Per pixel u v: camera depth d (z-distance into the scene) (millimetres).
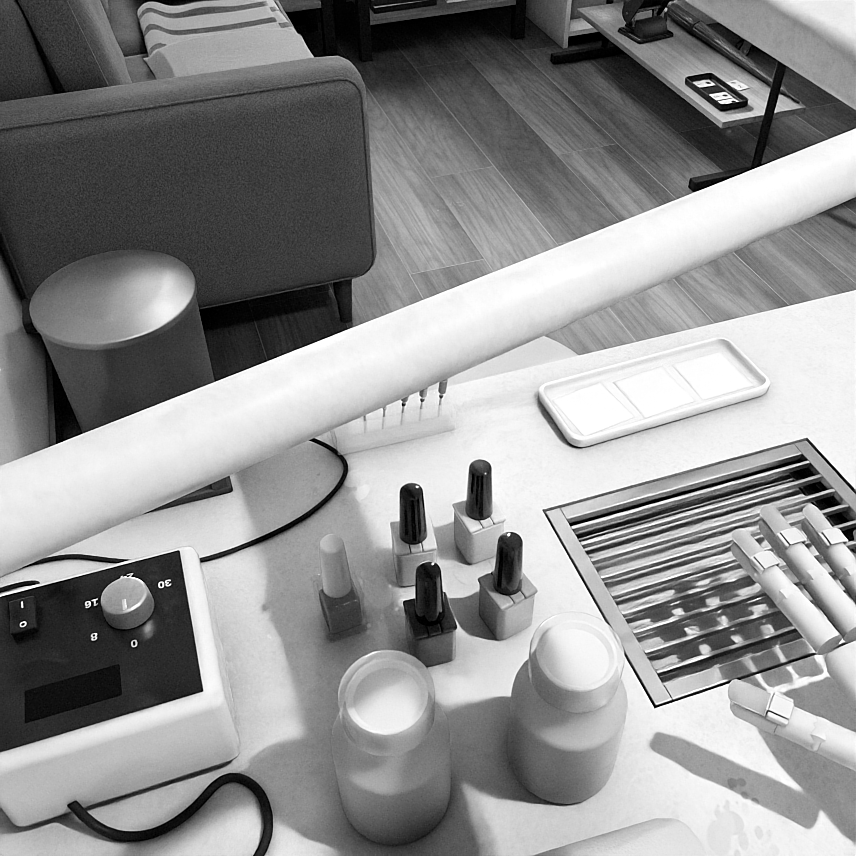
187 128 1644
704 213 174
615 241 165
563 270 159
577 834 513
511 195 2526
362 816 490
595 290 162
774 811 520
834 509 684
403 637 608
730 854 504
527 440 741
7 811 496
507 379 797
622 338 2057
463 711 568
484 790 531
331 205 1838
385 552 660
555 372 803
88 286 1505
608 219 2426
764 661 591
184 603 537
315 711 570
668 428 749
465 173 2621
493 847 508
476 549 638
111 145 1619
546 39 3333
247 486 709
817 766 539
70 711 487
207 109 1640
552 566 648
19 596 543
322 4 3086
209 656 514
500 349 156
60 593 544
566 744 477
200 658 511
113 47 1784
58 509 121
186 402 132
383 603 628
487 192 2540
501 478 711
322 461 728
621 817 519
